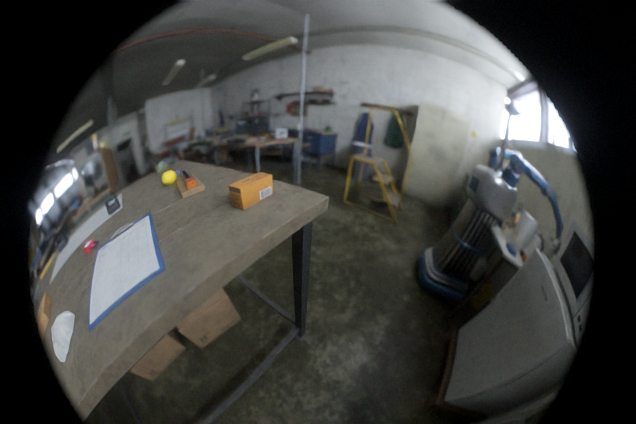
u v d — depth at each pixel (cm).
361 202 250.8
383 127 279.1
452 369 68.3
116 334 12.5
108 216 38.0
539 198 55.5
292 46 188.7
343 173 356.3
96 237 28.0
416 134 219.4
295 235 49.8
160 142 423.0
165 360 71.4
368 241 181.0
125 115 248.9
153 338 16.6
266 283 134.3
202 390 69.6
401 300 127.5
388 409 68.6
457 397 46.9
